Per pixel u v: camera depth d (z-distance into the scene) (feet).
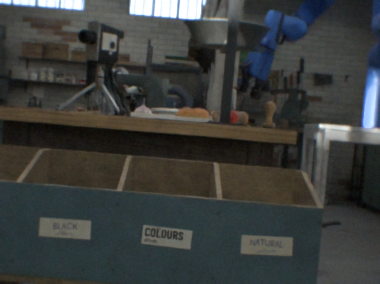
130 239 5.688
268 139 7.031
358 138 9.152
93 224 5.682
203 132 7.031
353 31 36.947
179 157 7.254
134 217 5.676
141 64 36.841
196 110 8.932
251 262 5.694
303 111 17.341
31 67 37.197
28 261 5.707
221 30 7.752
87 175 6.918
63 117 7.032
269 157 7.207
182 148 7.247
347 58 37.037
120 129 7.037
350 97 37.178
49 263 5.707
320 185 9.217
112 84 9.483
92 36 9.129
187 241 5.685
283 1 36.857
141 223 5.679
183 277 5.706
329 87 37.150
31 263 5.708
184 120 7.596
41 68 36.775
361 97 37.176
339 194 37.535
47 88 37.265
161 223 5.677
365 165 37.424
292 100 17.295
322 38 36.979
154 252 5.694
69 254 5.701
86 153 6.904
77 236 5.689
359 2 36.837
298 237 5.677
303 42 36.996
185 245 5.687
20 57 36.712
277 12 9.441
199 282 5.708
